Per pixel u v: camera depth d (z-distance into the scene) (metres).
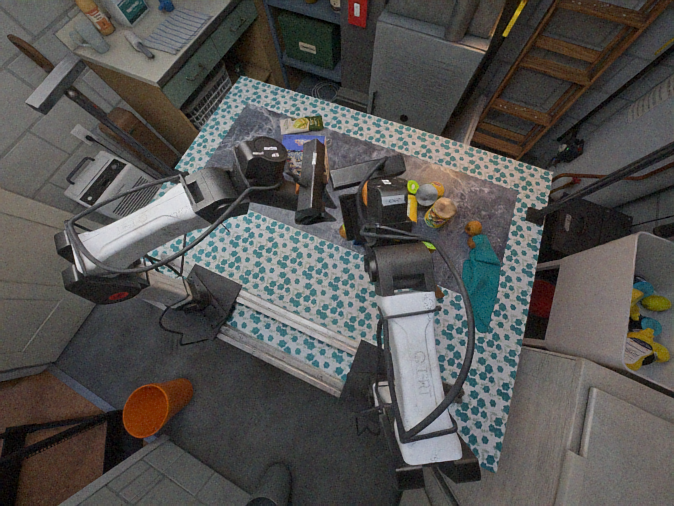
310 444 1.396
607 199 1.403
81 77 1.247
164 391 1.257
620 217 1.329
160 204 0.339
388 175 0.366
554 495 0.602
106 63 1.129
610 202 1.419
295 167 0.819
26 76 1.074
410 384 0.251
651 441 0.600
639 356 0.916
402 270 0.270
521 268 0.799
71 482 1.367
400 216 0.297
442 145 0.954
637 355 0.919
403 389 0.254
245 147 0.329
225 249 0.849
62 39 1.115
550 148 1.812
